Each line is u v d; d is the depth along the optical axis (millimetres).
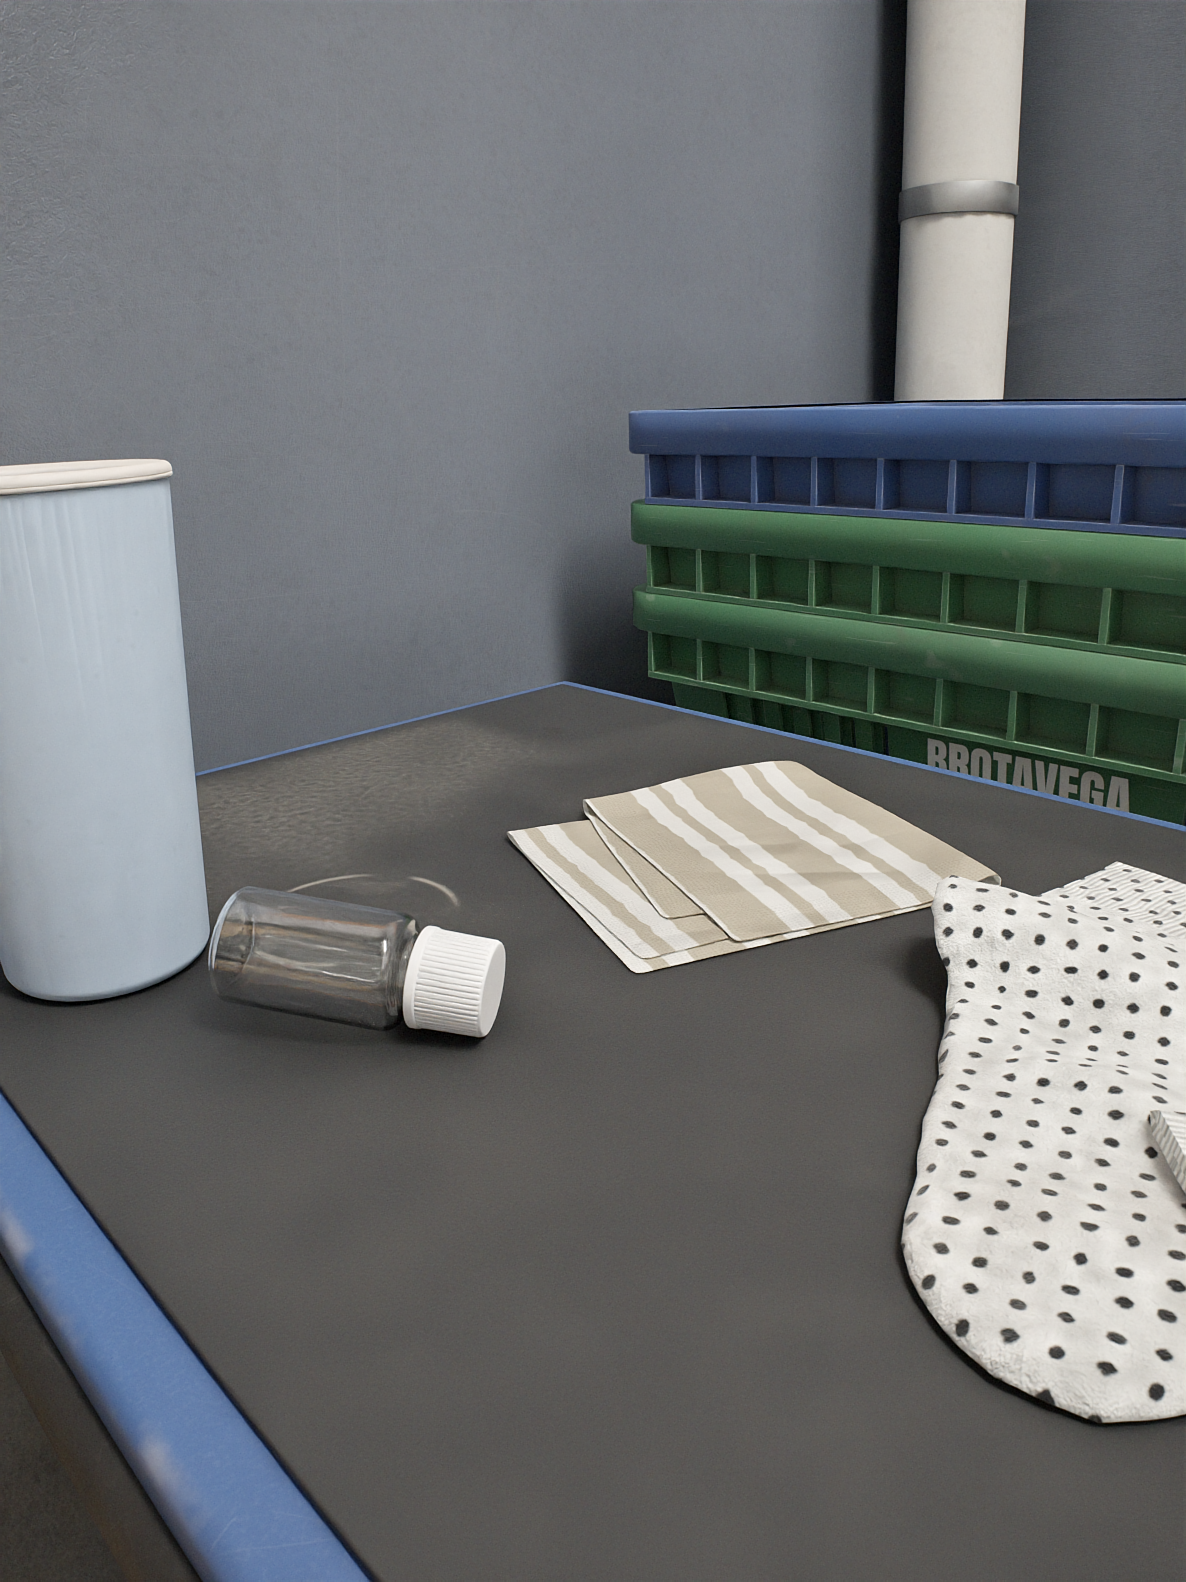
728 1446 204
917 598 654
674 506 742
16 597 314
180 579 655
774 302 977
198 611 667
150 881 363
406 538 761
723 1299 238
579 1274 247
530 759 604
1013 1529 185
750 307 956
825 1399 213
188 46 590
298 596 713
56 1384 241
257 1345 230
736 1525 189
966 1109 287
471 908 429
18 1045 344
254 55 616
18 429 575
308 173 655
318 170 659
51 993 363
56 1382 242
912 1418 208
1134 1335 215
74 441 596
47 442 587
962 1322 223
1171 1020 313
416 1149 291
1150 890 407
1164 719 569
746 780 525
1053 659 584
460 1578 181
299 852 489
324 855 485
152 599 344
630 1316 235
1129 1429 203
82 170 568
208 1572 191
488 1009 338
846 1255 249
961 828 490
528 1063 328
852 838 468
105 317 593
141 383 615
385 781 577
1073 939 336
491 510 807
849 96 990
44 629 320
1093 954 331
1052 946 336
